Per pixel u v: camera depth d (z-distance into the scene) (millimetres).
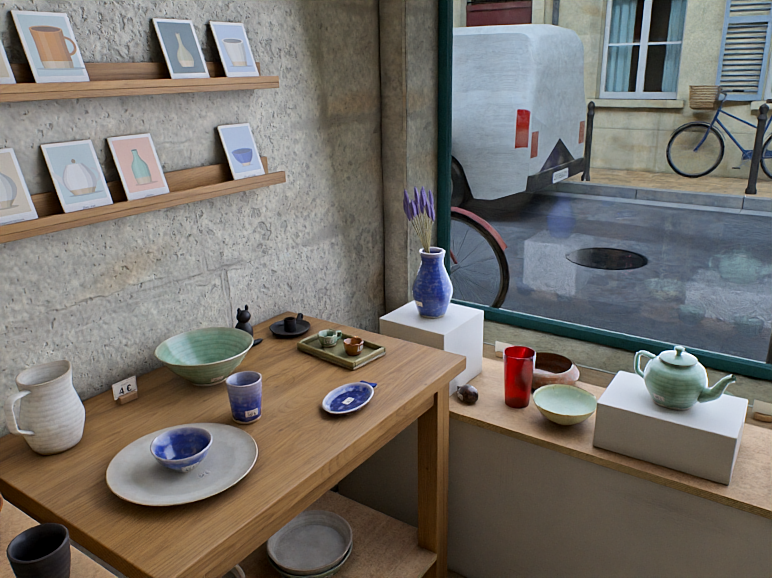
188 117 1532
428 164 2266
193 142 1558
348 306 2185
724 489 1408
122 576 1597
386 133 2162
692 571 1498
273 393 1438
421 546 1753
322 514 1794
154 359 1564
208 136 1590
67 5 1259
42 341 1328
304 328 1776
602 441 1558
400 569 1677
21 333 1291
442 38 2169
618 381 1636
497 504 1771
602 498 1580
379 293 2335
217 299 1699
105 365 1454
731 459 1400
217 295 1697
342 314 2165
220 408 1379
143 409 1380
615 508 1567
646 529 1536
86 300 1392
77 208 1290
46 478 1152
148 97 1434
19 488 1125
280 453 1214
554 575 1727
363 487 2061
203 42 1533
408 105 2102
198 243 1618
